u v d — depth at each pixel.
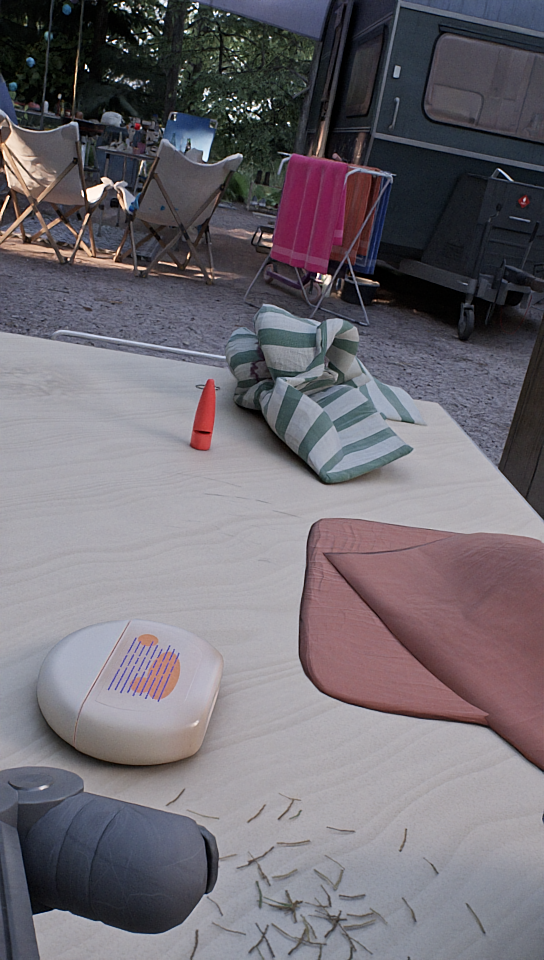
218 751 0.357
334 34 8.086
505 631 0.455
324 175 4.940
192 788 0.334
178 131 8.791
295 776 0.352
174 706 0.345
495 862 0.327
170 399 0.808
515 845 0.338
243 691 0.400
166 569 0.496
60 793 0.153
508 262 5.754
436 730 0.399
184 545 0.529
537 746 0.396
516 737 0.400
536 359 2.630
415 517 0.643
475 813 0.351
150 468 0.637
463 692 0.426
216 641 0.435
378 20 5.963
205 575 0.498
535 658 0.441
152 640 0.387
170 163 5.410
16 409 0.704
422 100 5.573
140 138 12.504
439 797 0.356
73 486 0.581
